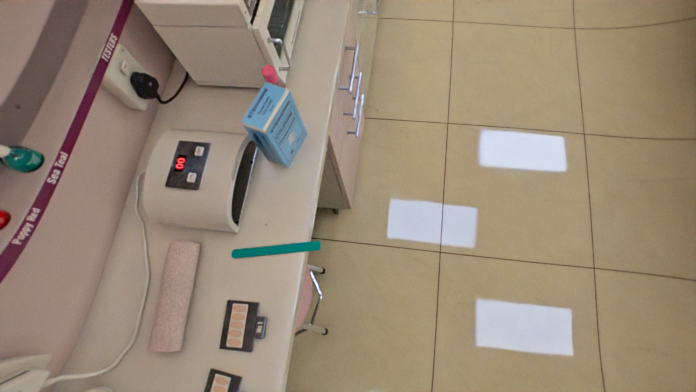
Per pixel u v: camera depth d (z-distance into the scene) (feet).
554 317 4.480
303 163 2.590
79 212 2.215
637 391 4.172
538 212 4.925
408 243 4.928
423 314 4.620
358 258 4.915
